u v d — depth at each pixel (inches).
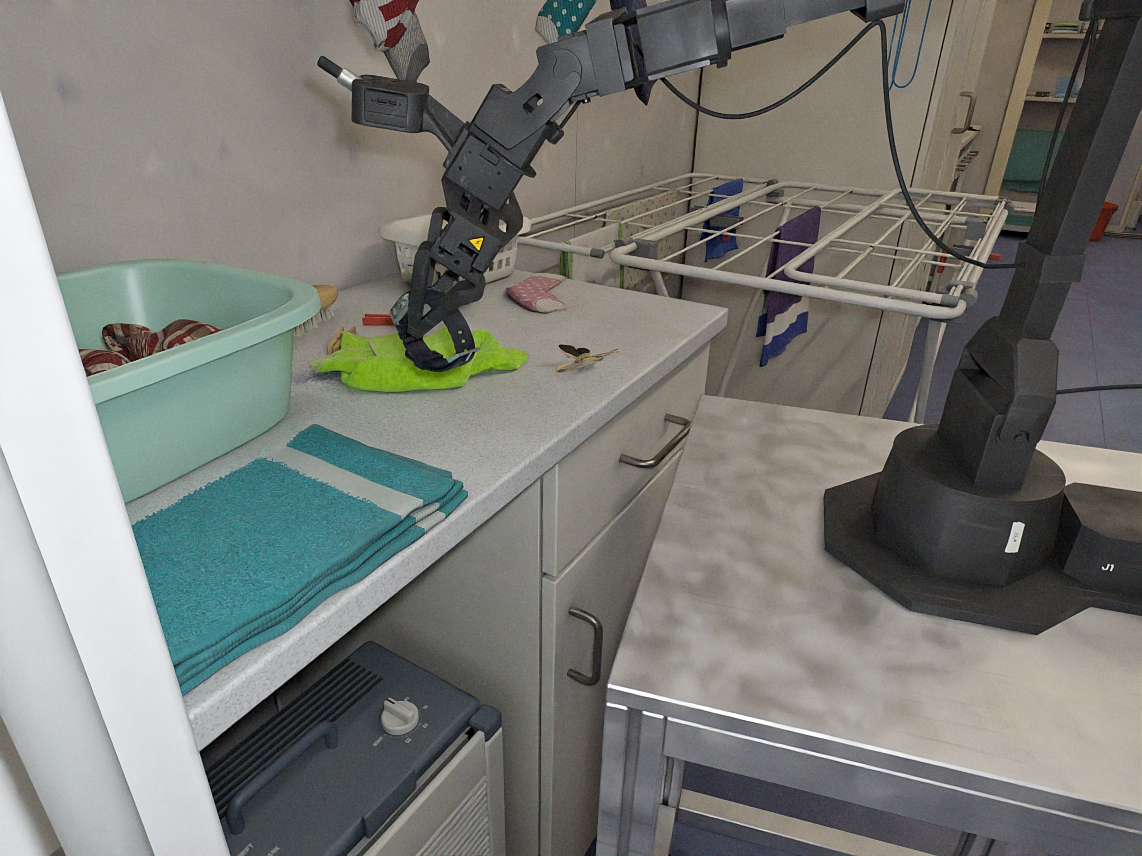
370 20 27.10
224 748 42.87
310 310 25.30
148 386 20.97
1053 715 18.30
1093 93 18.42
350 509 20.25
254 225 35.94
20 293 6.53
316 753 31.99
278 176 36.41
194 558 18.18
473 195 20.77
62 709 6.00
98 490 7.59
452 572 34.28
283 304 27.11
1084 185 18.63
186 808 9.68
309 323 35.31
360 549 18.86
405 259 41.15
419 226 43.06
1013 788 16.70
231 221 34.82
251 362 24.14
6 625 5.49
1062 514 23.50
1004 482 21.54
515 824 40.01
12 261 6.41
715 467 28.86
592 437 30.65
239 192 34.80
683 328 36.79
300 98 36.37
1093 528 21.84
